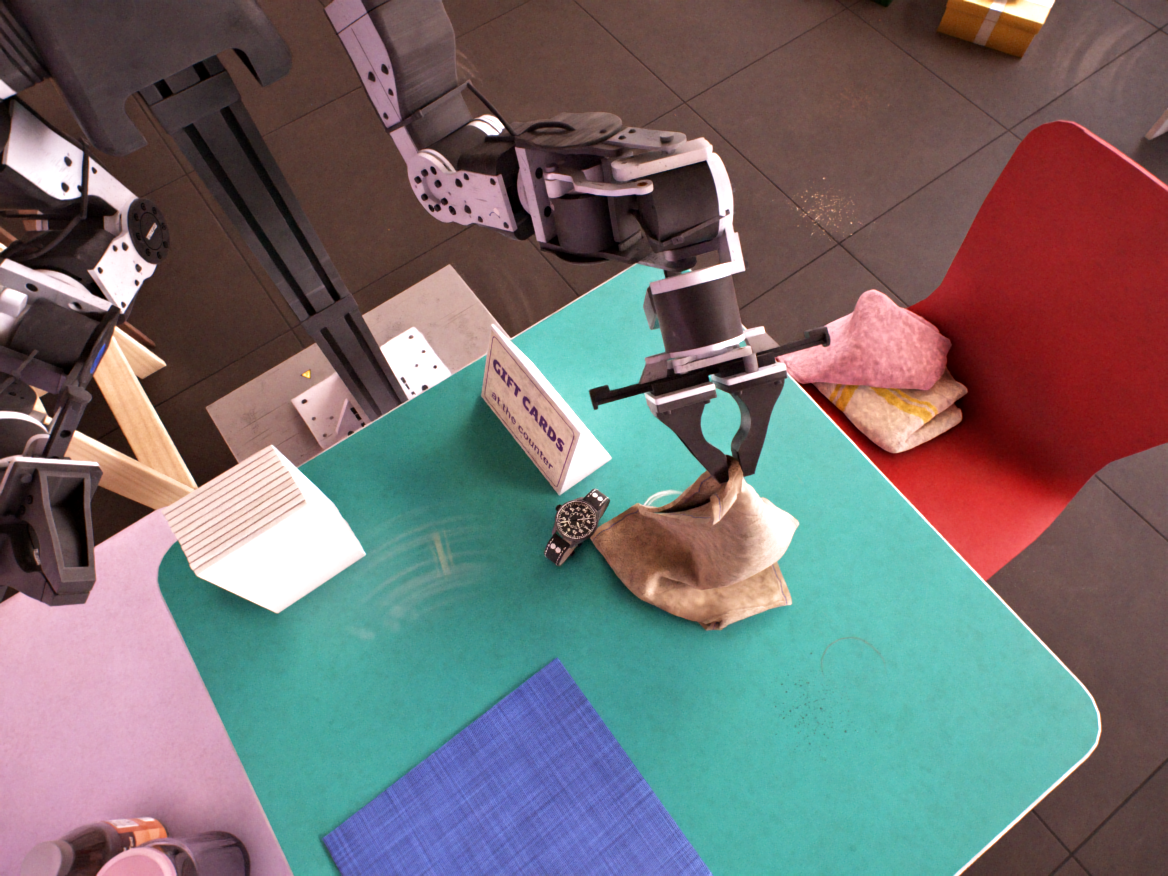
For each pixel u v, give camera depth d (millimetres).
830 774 664
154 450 1399
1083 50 2051
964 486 1090
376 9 526
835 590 729
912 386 1102
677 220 480
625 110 2010
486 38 2134
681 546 727
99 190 614
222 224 1888
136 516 1580
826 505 764
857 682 694
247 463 629
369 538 762
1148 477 1558
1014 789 656
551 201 542
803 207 1864
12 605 1042
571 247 554
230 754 957
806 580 733
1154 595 1461
